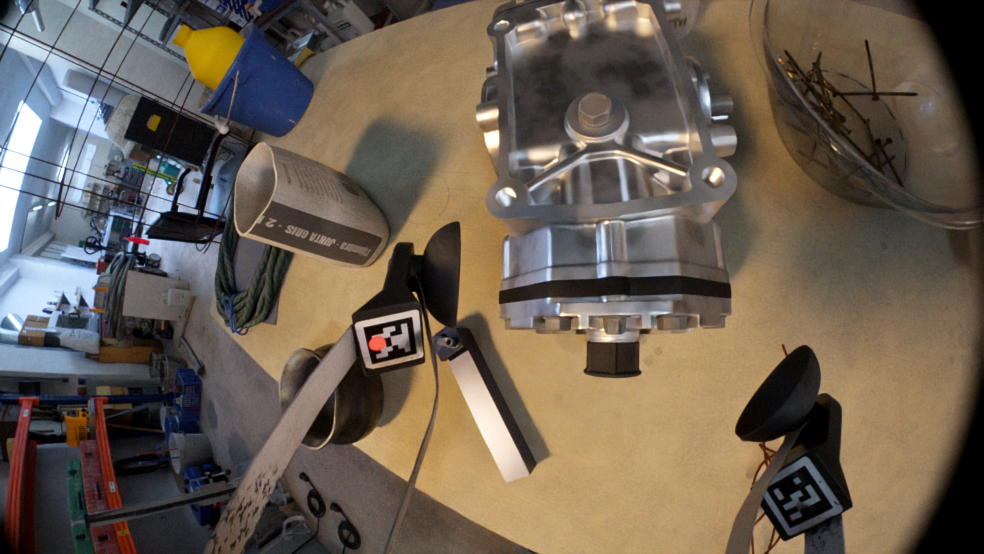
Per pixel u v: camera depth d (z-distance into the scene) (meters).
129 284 2.021
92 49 1.404
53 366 1.670
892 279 0.130
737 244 0.207
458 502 0.278
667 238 0.119
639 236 0.125
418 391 0.323
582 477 0.233
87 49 1.364
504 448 0.245
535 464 0.249
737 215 0.209
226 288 0.546
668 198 0.113
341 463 1.243
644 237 0.124
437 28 0.422
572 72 0.154
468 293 0.315
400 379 0.336
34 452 0.996
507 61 0.165
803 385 0.058
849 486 0.120
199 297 2.375
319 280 0.430
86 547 0.668
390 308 0.081
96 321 2.743
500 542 0.869
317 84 0.565
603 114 0.130
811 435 0.058
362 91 0.474
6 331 1.484
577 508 0.228
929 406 0.093
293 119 0.550
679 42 0.248
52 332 1.966
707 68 0.232
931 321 0.104
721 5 0.225
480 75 0.361
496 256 0.308
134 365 2.550
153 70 1.983
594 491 0.225
